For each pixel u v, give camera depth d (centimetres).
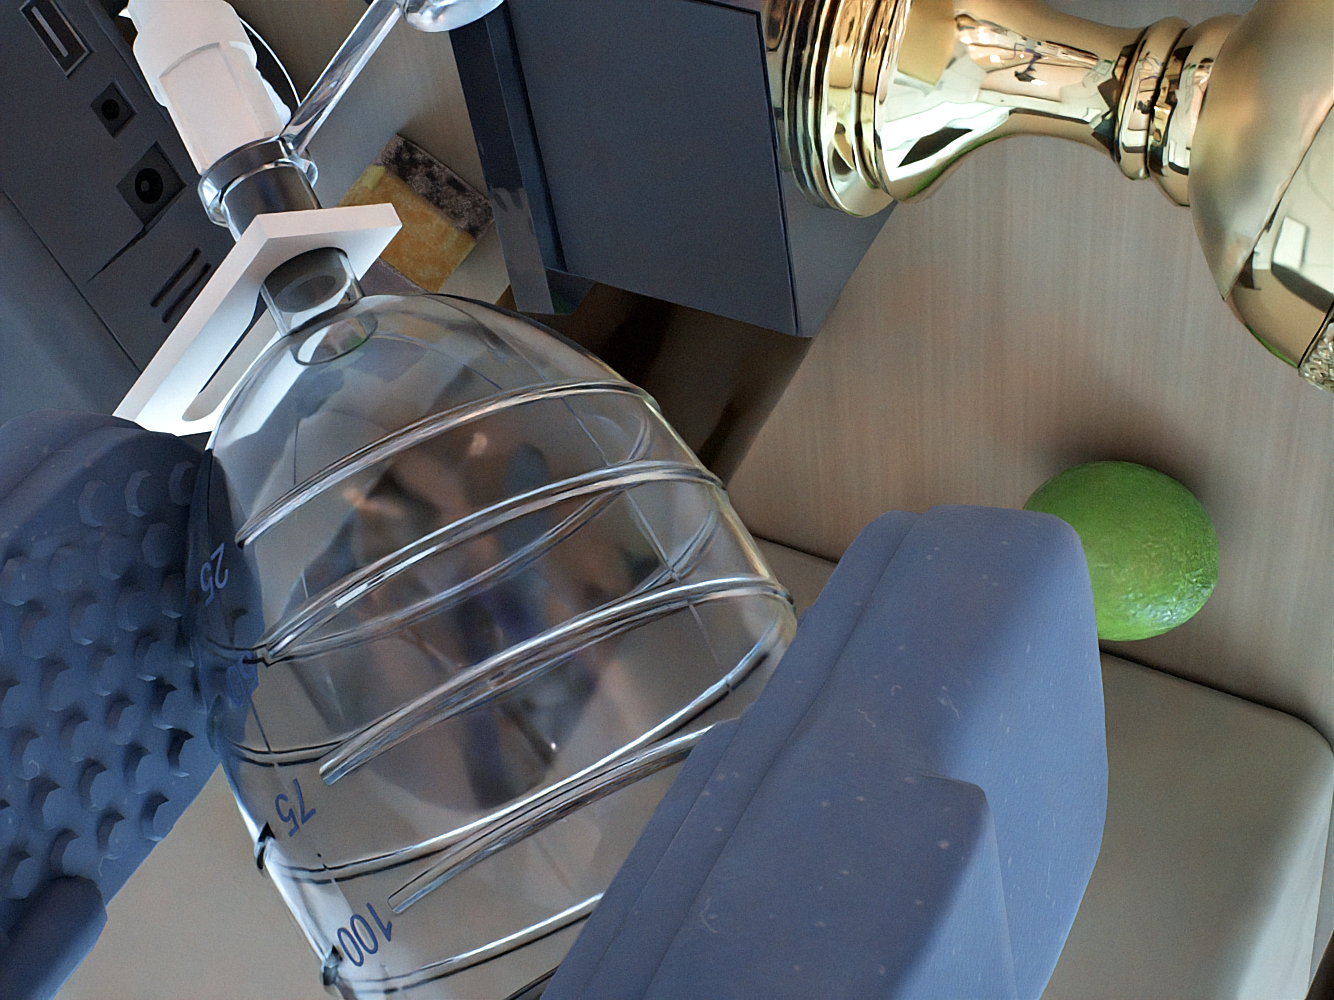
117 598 16.5
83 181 40.3
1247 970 54.2
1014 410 54.9
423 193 57.8
